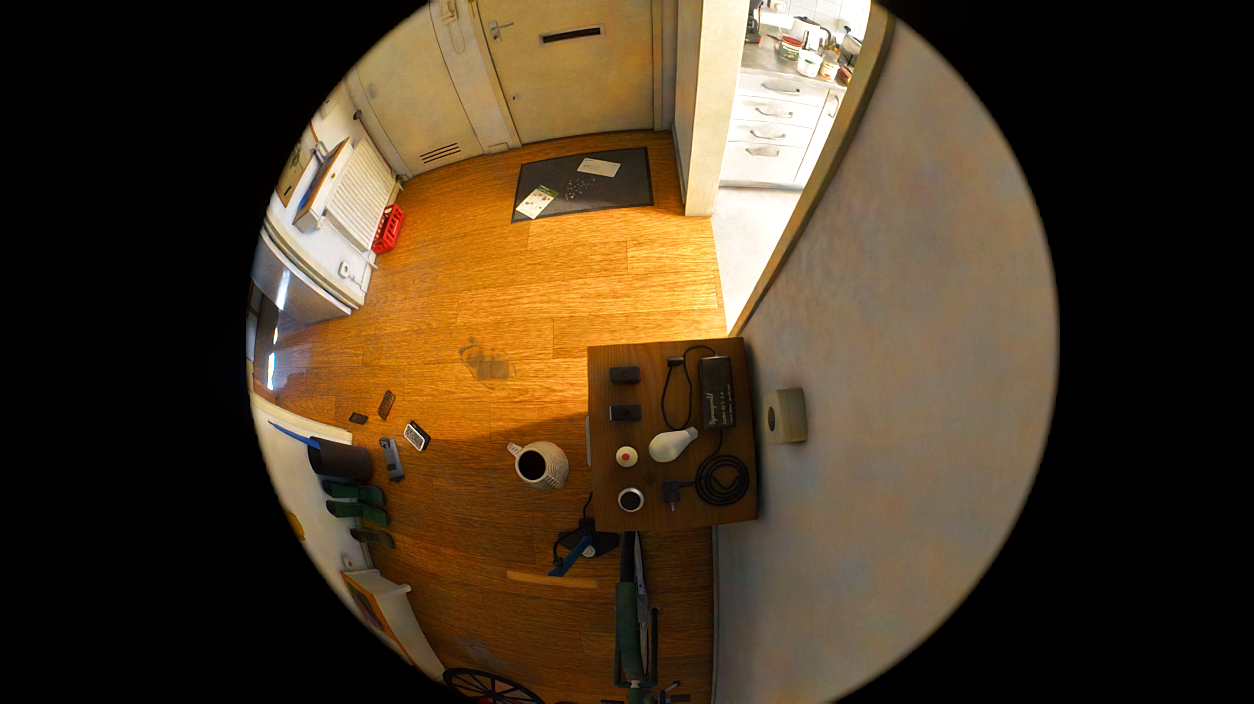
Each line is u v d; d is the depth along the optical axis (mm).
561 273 1775
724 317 1698
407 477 1463
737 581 940
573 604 1300
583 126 1995
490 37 1139
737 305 1715
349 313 1727
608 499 730
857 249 343
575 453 1524
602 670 1156
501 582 1321
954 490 176
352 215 1442
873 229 304
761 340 750
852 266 360
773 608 575
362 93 1023
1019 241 101
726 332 1677
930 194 200
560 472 1295
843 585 326
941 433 210
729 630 979
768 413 580
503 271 1787
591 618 1277
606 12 1146
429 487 1455
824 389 456
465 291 1760
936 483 204
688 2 888
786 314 593
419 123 1594
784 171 1703
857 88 234
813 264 466
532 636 1220
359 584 860
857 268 349
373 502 1399
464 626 1197
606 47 1402
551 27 1192
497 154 2065
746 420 776
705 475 738
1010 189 93
